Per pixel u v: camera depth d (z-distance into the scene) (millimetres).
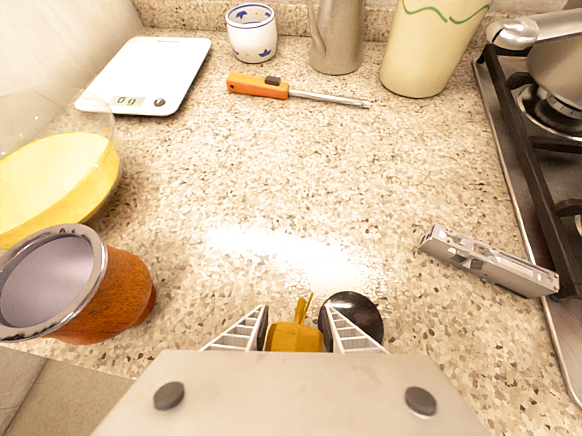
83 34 413
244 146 343
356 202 292
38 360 988
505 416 191
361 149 334
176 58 428
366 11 433
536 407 193
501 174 306
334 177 312
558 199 279
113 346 224
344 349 106
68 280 206
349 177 311
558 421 189
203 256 265
